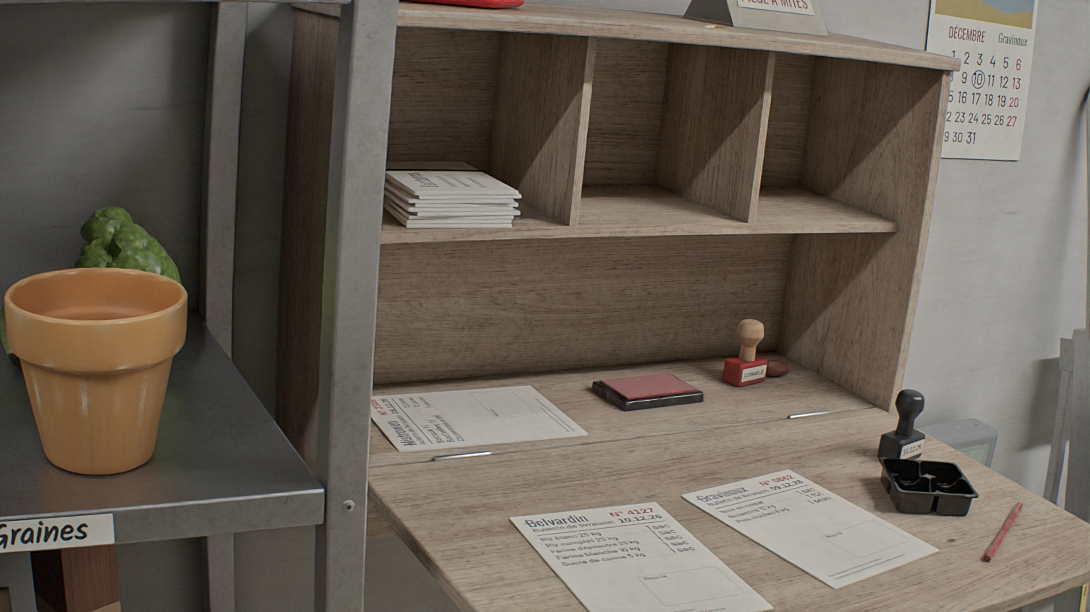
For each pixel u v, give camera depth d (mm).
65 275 920
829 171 1546
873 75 1457
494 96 1365
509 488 1172
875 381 1492
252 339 1328
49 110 1149
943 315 1817
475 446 1261
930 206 1401
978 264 1822
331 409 882
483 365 1464
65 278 920
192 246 1265
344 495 907
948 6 1638
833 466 1291
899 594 1022
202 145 1237
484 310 1442
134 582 1346
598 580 1009
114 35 1157
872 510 1189
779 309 1648
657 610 968
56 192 1178
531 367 1496
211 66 1184
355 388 885
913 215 1415
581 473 1221
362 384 887
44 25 1120
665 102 1460
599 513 1132
